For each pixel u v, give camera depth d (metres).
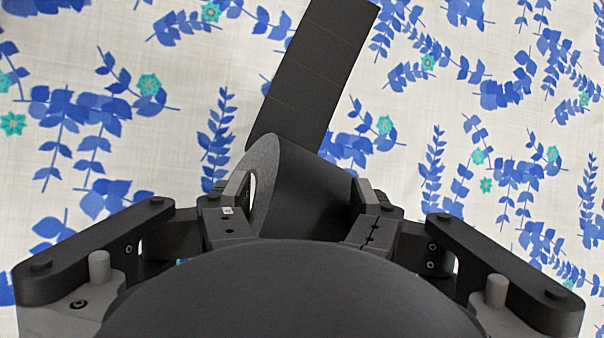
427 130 0.345
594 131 0.405
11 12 0.252
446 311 0.060
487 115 0.365
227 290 0.053
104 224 0.128
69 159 0.261
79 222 0.263
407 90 0.339
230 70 0.293
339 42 0.316
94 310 0.100
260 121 0.292
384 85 0.332
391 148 0.334
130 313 0.058
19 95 0.253
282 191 0.184
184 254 0.149
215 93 0.290
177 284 0.059
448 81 0.352
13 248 0.251
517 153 0.375
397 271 0.064
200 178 0.287
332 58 0.314
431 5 0.347
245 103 0.297
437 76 0.348
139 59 0.274
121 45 0.271
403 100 0.338
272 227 0.175
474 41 0.360
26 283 0.098
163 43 0.279
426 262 0.146
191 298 0.054
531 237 0.380
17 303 0.101
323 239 0.184
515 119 0.374
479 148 0.362
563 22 0.393
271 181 0.191
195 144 0.286
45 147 0.257
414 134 0.341
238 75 0.295
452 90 0.353
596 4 0.407
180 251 0.149
